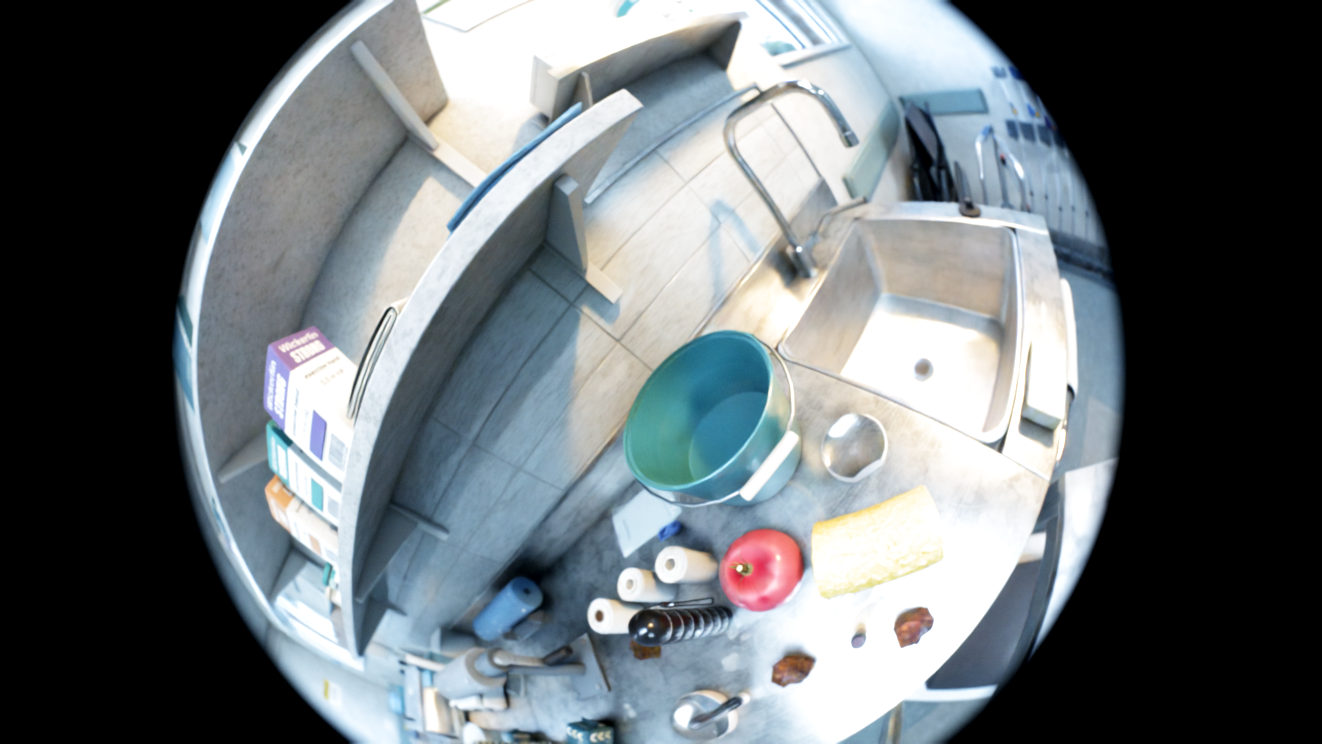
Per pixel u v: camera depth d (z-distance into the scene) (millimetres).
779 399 268
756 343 299
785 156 476
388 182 229
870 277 559
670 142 385
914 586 125
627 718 179
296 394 104
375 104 98
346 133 93
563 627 387
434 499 406
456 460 409
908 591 127
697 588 305
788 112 436
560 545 526
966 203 211
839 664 120
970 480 136
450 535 437
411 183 250
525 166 123
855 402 310
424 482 390
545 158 126
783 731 82
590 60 178
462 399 389
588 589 425
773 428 254
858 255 514
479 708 218
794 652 164
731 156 376
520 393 426
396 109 129
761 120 424
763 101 233
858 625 141
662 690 204
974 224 212
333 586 131
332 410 131
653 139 372
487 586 492
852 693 80
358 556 152
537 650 371
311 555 241
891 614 124
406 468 370
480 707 217
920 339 453
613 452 503
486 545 478
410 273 299
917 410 232
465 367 378
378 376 121
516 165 134
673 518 417
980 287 283
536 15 176
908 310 510
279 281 116
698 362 409
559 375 444
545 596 481
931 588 108
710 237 472
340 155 110
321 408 122
